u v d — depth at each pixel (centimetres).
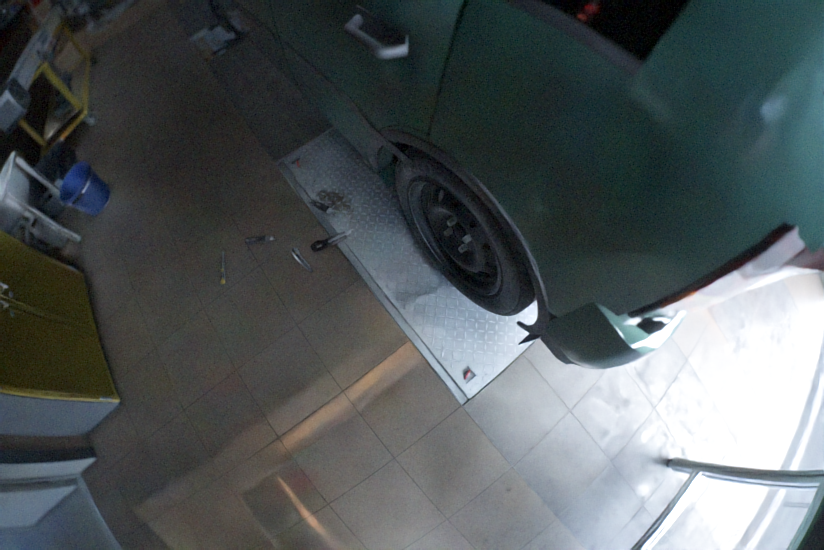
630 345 54.4
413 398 111.4
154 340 115.8
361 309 121.7
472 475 102.3
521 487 100.3
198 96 162.5
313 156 144.7
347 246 134.2
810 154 15.7
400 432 107.5
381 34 54.8
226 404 108.9
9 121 70.1
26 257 79.0
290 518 95.7
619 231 42.1
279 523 94.8
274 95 159.4
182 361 113.5
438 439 106.7
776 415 99.5
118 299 121.1
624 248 43.0
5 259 64.6
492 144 52.1
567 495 98.4
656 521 76.5
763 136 19.9
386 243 130.5
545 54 35.4
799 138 16.1
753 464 92.3
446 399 111.3
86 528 80.3
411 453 105.0
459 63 46.4
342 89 84.7
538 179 49.2
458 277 112.9
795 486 33.1
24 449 55.9
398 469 103.1
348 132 107.4
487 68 43.2
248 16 106.8
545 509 96.9
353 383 112.9
